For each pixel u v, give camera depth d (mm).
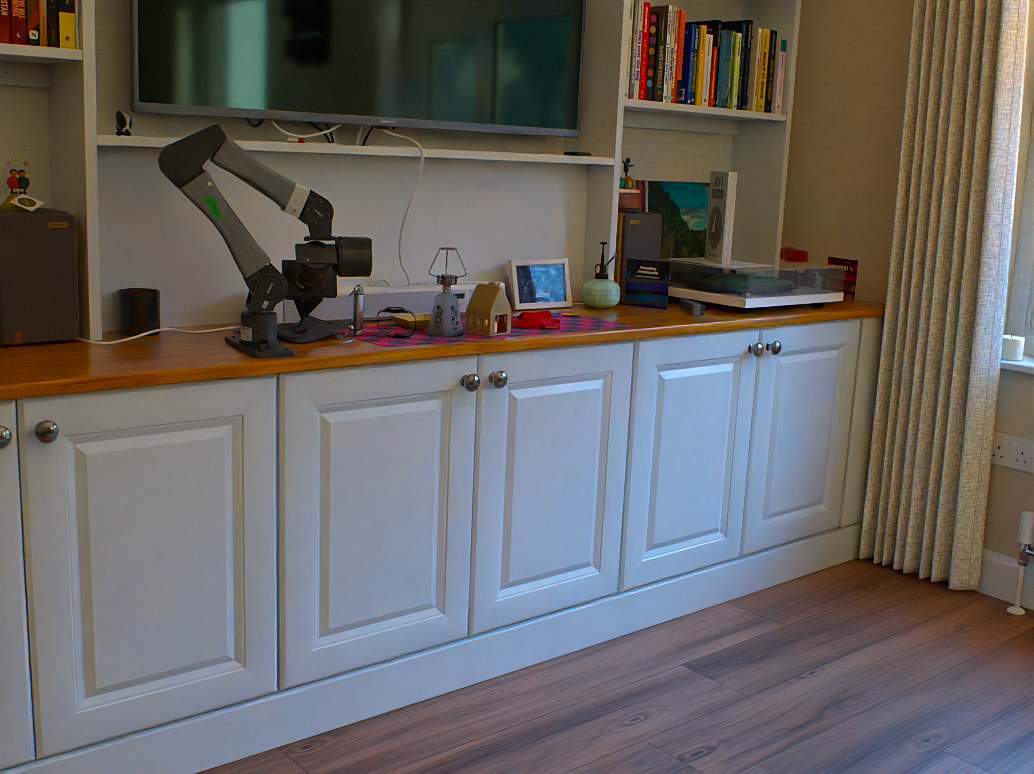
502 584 2443
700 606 2888
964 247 2965
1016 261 3110
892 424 3171
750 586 3012
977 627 2852
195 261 2278
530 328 2459
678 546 2800
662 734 2252
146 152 2172
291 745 2144
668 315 2778
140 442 1856
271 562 2054
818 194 3391
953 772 2146
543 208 2841
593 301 2819
